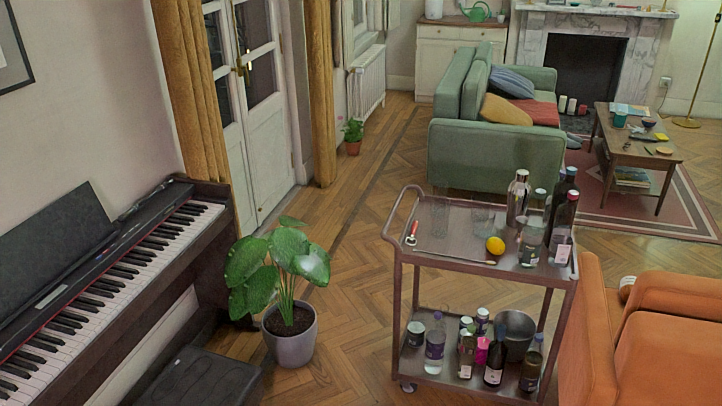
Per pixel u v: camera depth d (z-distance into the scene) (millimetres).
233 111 2691
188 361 1571
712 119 4649
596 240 2960
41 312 1367
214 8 2357
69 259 1532
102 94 1693
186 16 1761
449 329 2188
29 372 1246
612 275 2672
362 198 3445
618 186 3224
